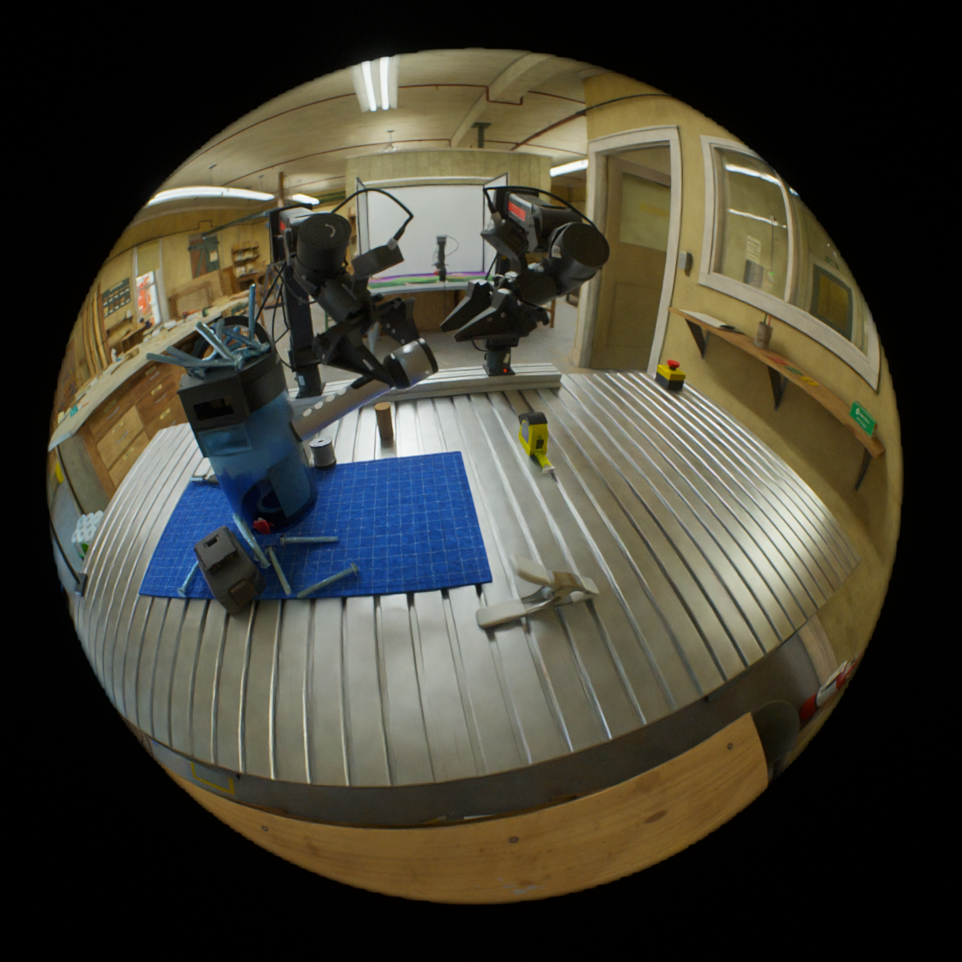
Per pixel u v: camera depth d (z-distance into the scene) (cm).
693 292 157.0
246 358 37.8
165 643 32.8
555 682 34.6
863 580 66.6
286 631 38.3
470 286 43.6
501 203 55.1
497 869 13.6
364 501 57.0
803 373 94.8
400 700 32.9
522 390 90.5
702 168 106.3
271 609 40.5
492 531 54.4
